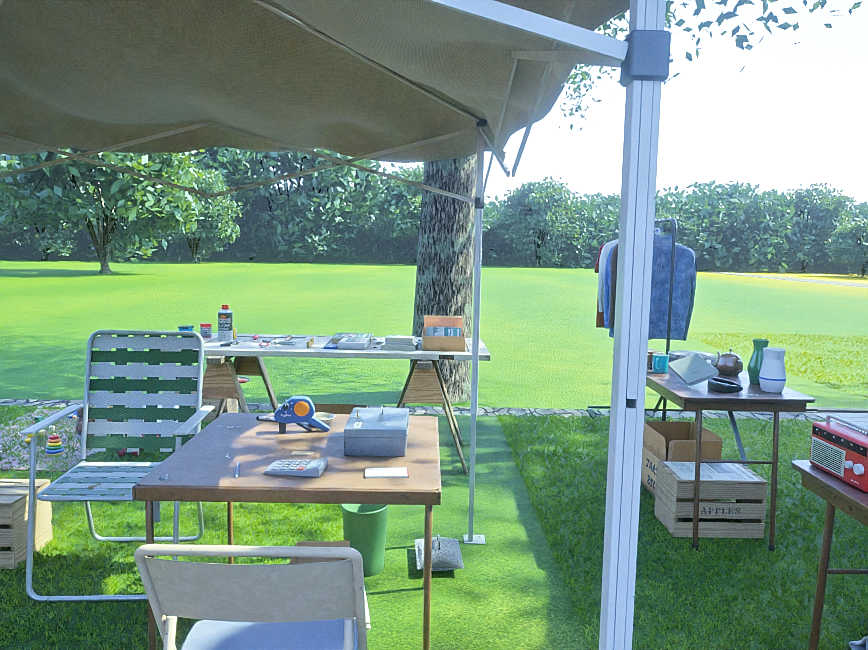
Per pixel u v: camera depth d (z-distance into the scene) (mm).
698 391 3235
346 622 1513
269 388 4871
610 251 5151
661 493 3571
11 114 2952
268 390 4856
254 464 2130
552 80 1952
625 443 759
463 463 4258
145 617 2546
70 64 2530
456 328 4444
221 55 2469
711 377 3344
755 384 3432
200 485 1938
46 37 2414
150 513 1964
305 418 2489
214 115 2979
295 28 2455
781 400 3111
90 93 2710
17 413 5467
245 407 4247
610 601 778
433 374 4185
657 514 3626
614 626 782
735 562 3126
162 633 1534
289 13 2372
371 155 3101
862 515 1852
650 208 732
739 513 3373
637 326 745
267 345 4414
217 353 4158
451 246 8447
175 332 3145
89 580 2820
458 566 2932
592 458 4605
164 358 3147
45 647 2346
